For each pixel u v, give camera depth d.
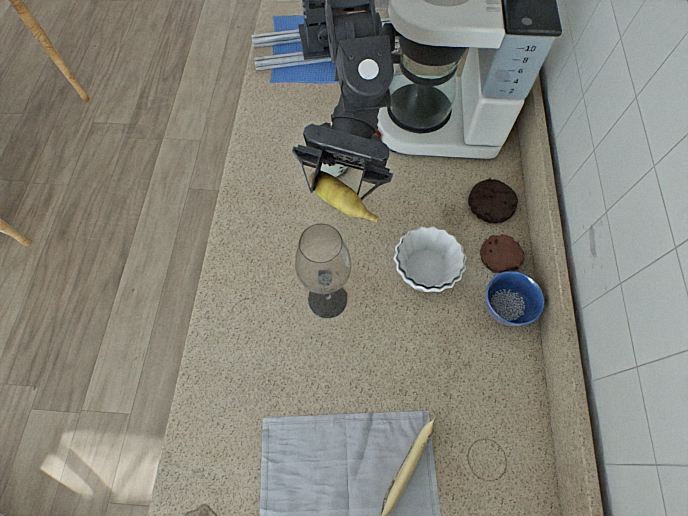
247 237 0.841
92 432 1.554
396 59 0.802
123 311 1.736
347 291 0.794
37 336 1.698
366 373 0.734
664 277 0.501
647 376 0.519
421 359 0.743
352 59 0.522
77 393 1.609
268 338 0.760
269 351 0.751
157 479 0.672
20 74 2.266
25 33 2.390
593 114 0.682
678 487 0.460
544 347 0.739
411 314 0.775
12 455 1.526
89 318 1.726
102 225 1.896
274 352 0.750
